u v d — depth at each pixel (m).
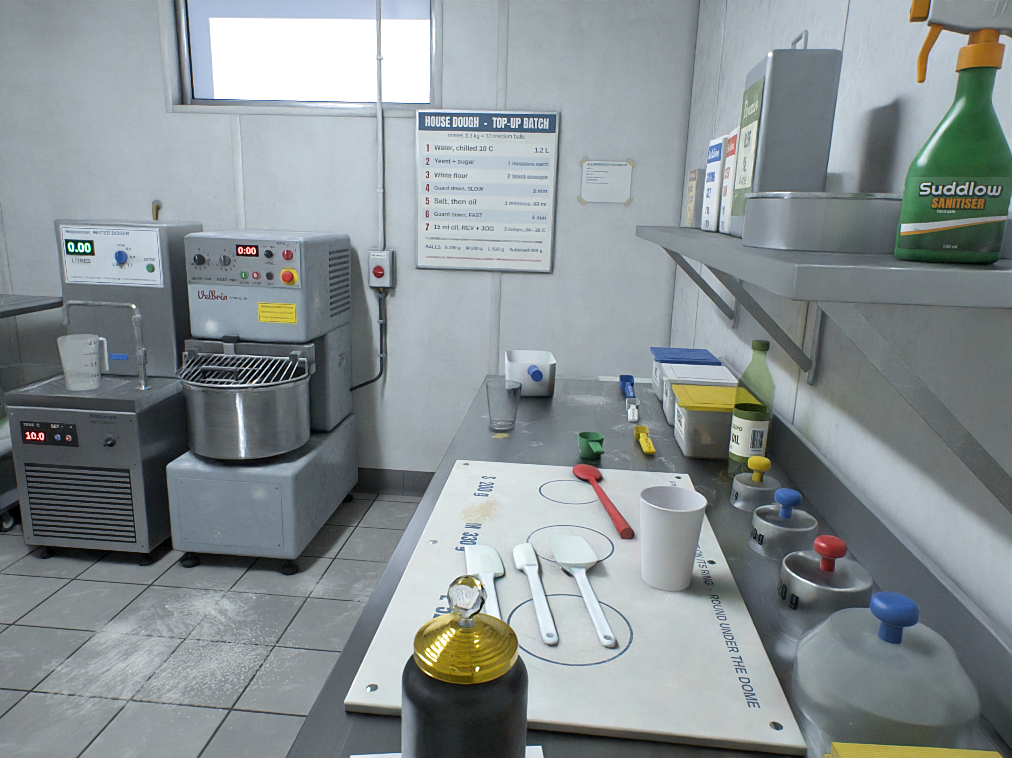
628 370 3.313
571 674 0.771
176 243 2.867
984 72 0.609
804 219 0.794
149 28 3.178
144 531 2.731
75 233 2.828
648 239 1.699
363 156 3.211
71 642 2.314
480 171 3.157
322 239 2.868
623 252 3.193
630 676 0.771
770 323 1.332
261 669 2.203
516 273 3.262
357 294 3.359
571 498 1.240
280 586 2.678
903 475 0.985
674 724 0.701
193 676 2.163
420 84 3.226
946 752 0.616
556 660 0.794
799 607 0.896
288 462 2.734
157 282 2.841
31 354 3.598
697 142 2.800
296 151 3.236
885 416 1.049
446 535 1.087
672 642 0.834
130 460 2.668
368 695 0.729
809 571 0.909
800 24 1.560
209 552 2.750
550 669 0.779
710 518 1.205
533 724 0.703
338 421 3.197
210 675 2.170
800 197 0.792
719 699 0.739
